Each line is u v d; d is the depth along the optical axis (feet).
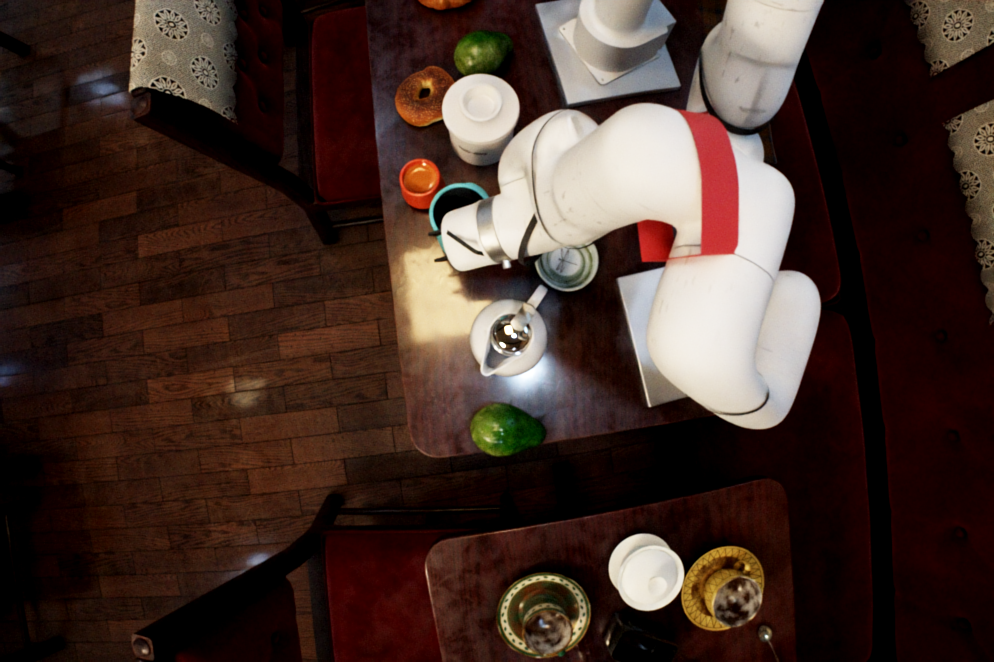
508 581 2.372
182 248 4.533
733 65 1.313
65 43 4.648
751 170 1.023
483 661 2.341
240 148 2.575
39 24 4.657
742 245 1.023
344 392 4.487
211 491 4.395
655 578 2.092
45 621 4.248
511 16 2.559
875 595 3.316
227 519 4.382
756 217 1.023
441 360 2.433
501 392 2.430
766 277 1.036
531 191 1.469
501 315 2.169
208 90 2.228
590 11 2.261
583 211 1.242
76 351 4.441
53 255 4.496
